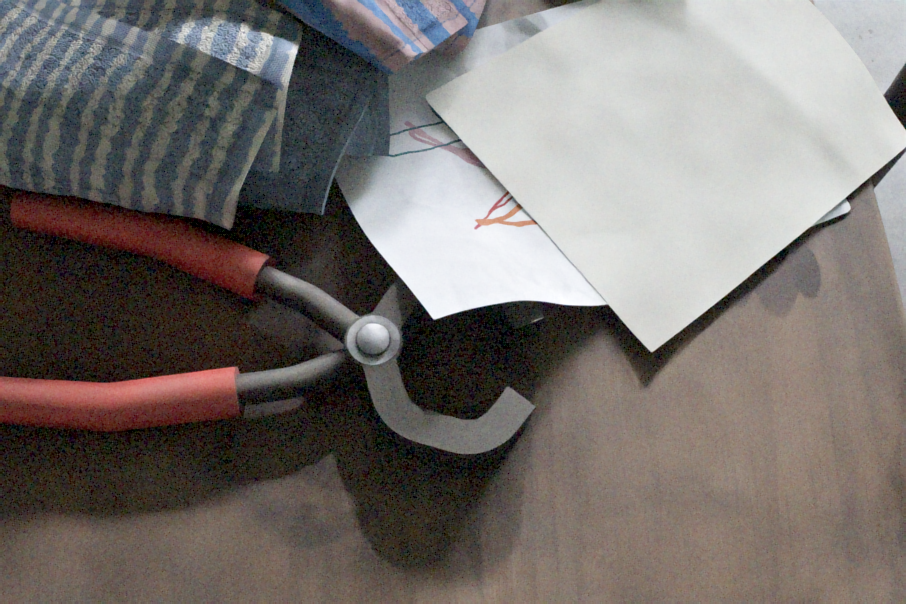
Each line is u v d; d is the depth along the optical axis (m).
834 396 0.322
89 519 0.301
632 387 0.323
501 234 0.340
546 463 0.312
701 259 0.342
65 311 0.332
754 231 0.347
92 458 0.310
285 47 0.312
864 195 0.358
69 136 0.301
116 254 0.342
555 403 0.320
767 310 0.336
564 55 0.379
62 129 0.300
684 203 0.351
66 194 0.322
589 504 0.306
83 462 0.309
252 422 0.316
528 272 0.321
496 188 0.352
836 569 0.296
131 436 0.313
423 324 0.332
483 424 0.295
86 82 0.298
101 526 0.300
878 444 0.315
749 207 0.351
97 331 0.329
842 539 0.301
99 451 0.311
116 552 0.297
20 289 0.335
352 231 0.346
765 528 0.303
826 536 0.301
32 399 0.298
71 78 0.298
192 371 0.323
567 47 0.381
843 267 0.344
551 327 0.332
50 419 0.299
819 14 0.398
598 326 0.332
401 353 0.308
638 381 0.324
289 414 0.318
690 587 0.295
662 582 0.296
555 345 0.329
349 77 0.337
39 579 0.292
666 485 0.309
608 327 0.332
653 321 0.329
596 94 0.371
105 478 0.307
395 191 0.351
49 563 0.294
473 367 0.325
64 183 0.313
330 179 0.328
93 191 0.314
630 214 0.349
